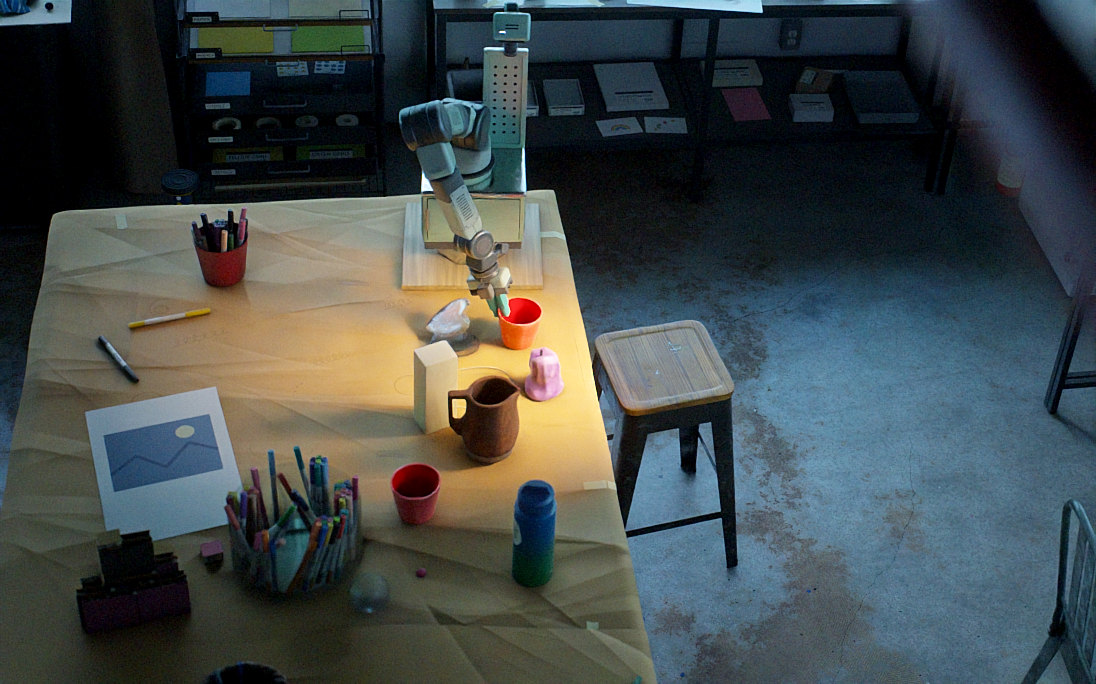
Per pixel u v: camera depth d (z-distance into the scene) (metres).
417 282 4.255
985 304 5.975
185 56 5.399
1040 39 0.399
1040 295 6.062
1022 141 0.383
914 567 4.921
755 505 5.034
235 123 5.711
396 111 6.352
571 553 3.625
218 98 5.502
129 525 3.520
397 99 6.322
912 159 6.663
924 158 6.681
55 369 3.857
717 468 4.606
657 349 4.577
